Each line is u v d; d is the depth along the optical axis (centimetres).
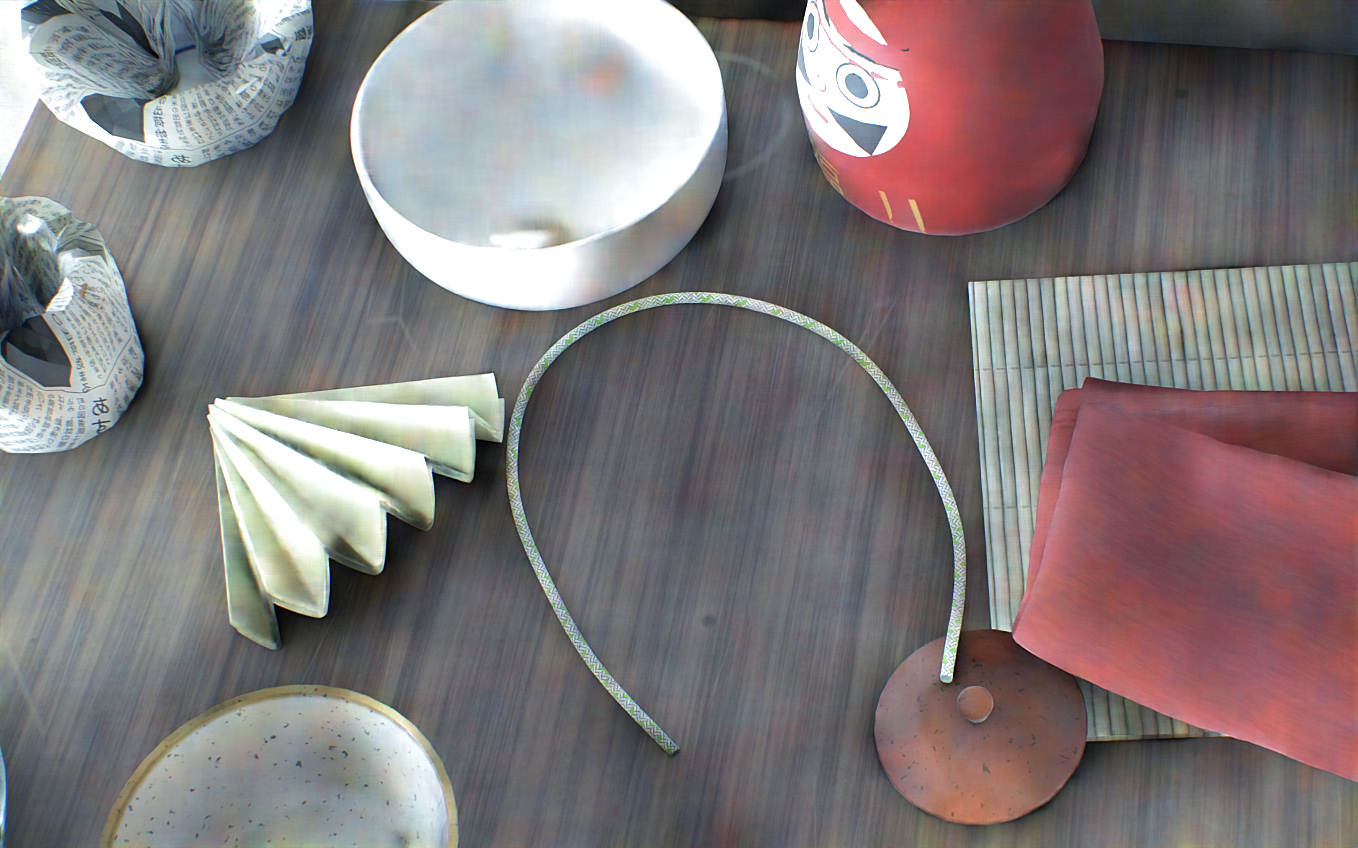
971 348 87.1
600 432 86.3
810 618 80.8
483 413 85.8
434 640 81.6
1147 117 93.1
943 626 80.2
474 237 91.2
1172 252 88.9
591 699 79.7
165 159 93.2
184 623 82.9
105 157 96.8
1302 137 91.7
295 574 82.1
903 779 76.0
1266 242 88.8
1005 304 87.7
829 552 82.3
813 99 85.3
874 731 77.4
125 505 86.2
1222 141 92.0
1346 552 78.1
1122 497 79.5
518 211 91.8
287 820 76.3
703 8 102.1
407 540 84.2
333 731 75.0
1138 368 85.4
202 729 73.9
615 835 76.6
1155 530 79.1
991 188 84.4
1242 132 92.2
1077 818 75.5
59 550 85.3
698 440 85.7
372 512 80.6
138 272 92.9
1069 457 80.9
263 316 91.0
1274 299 86.7
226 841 75.9
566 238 90.8
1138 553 78.4
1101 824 75.3
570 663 80.6
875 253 90.2
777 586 81.7
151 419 88.5
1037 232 90.1
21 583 84.5
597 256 83.8
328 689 74.0
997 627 79.5
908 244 90.3
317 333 90.2
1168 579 77.9
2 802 72.6
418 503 82.3
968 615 80.3
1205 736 76.8
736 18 98.4
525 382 87.5
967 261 89.5
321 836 75.9
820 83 84.3
